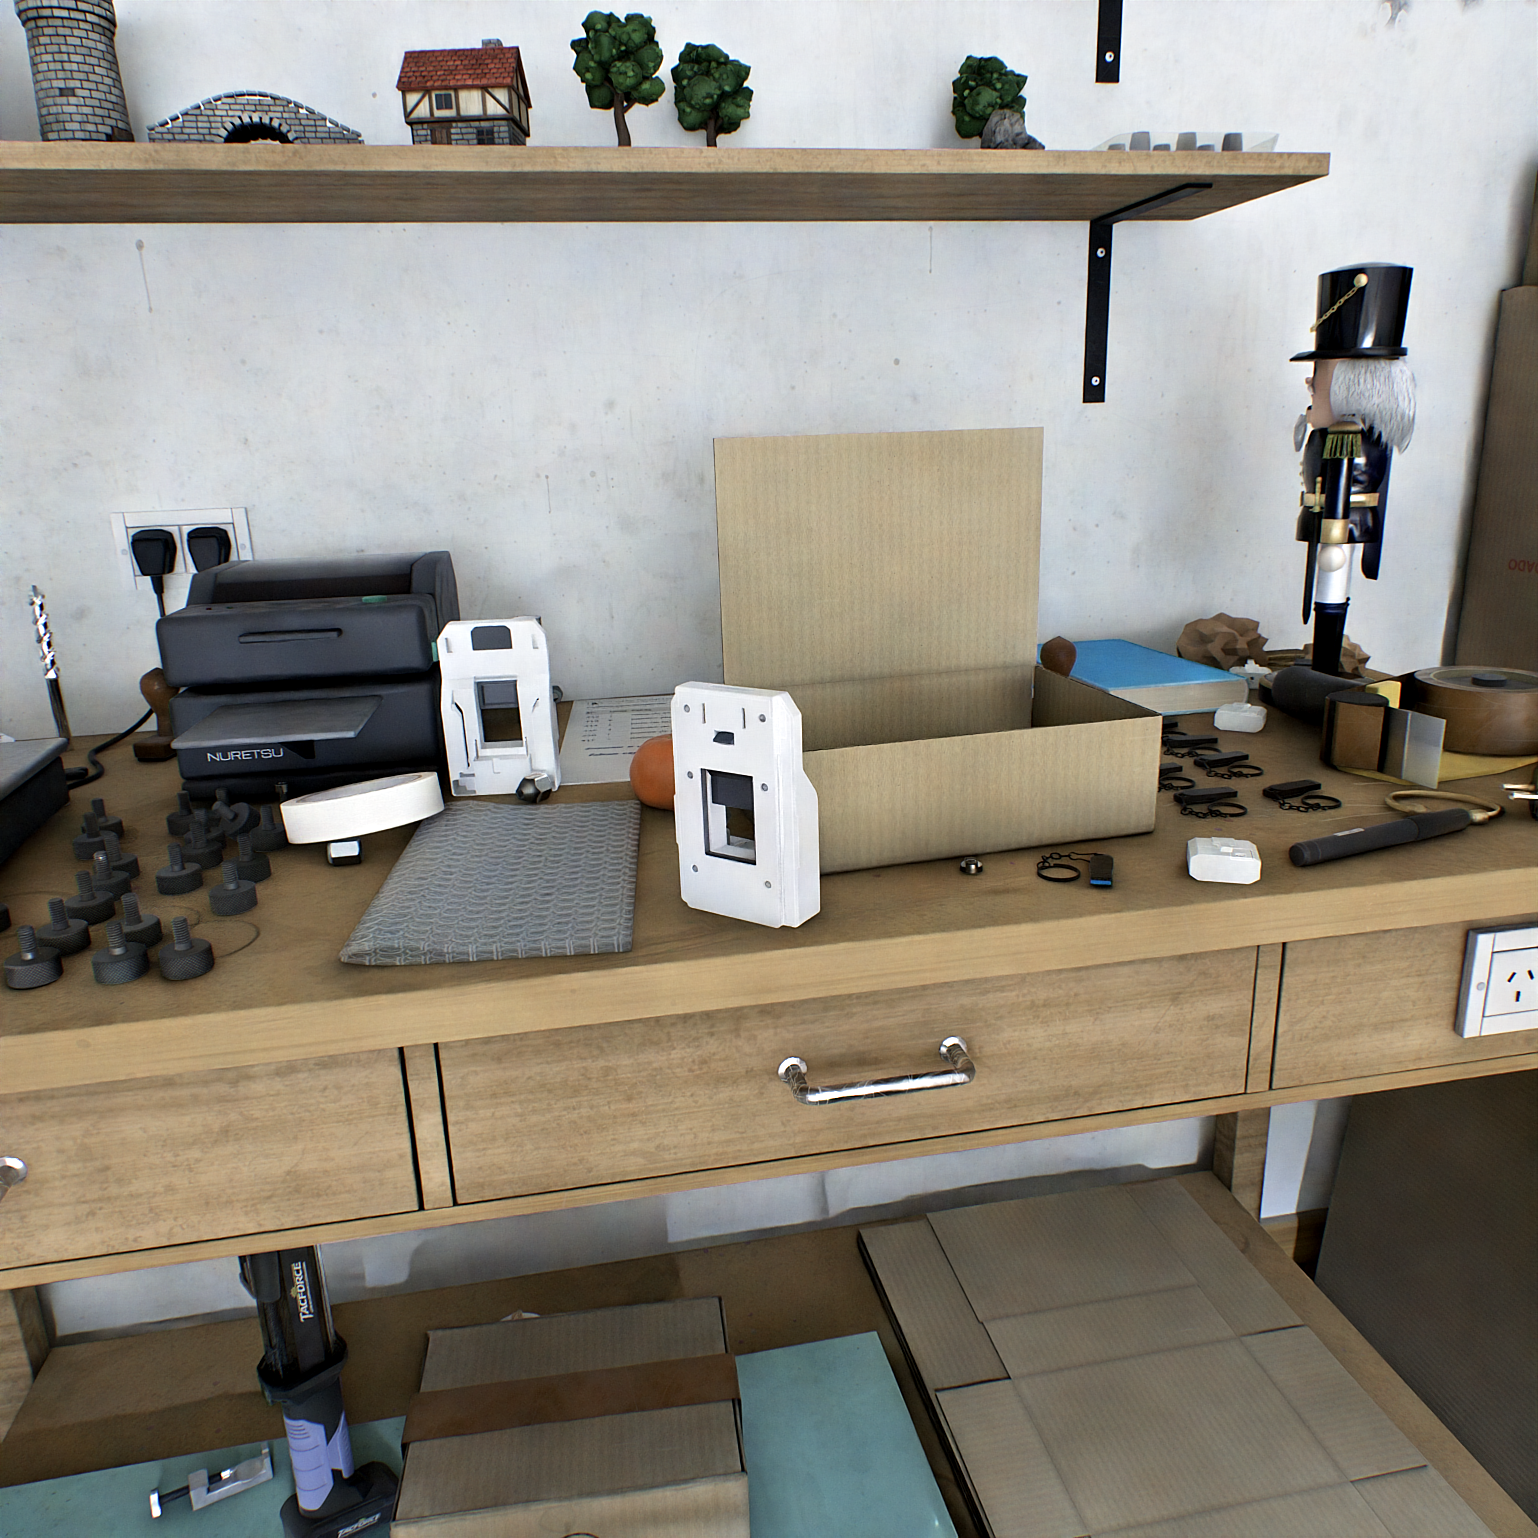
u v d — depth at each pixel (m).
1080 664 1.134
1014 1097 0.699
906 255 1.153
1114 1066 0.707
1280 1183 1.557
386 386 1.097
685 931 0.635
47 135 0.881
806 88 1.097
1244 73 1.168
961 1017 0.678
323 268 1.062
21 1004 0.576
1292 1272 1.299
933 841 0.718
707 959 0.602
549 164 0.876
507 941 0.630
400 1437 1.065
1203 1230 1.331
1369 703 0.851
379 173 0.864
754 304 1.139
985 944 0.630
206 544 1.075
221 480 1.092
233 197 0.930
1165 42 1.146
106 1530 0.983
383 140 1.044
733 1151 0.673
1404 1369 1.364
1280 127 1.188
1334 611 1.035
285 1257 0.878
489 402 1.118
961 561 0.861
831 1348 1.151
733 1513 0.872
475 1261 1.362
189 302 1.049
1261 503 1.294
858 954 0.617
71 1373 1.214
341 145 0.848
